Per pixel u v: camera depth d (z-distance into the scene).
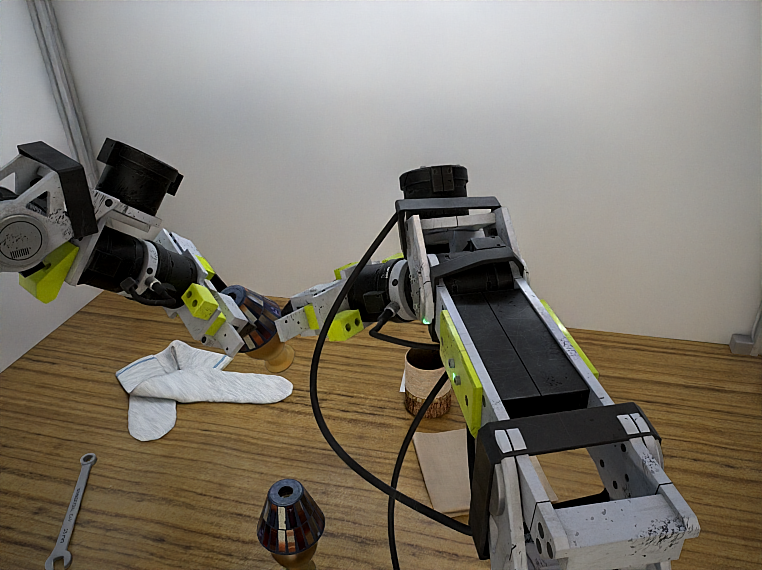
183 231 1.329
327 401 1.045
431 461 0.906
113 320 1.294
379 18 1.014
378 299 0.563
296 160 1.178
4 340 1.150
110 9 1.123
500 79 1.013
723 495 0.845
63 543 0.810
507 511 0.291
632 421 0.306
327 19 1.035
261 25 1.068
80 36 1.164
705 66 0.930
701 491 0.853
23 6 1.120
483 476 0.310
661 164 1.015
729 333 1.131
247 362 1.149
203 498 0.874
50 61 1.178
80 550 0.807
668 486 0.274
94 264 0.536
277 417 1.015
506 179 1.093
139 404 1.044
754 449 0.916
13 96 1.118
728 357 1.109
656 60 0.943
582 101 0.998
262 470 0.916
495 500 0.299
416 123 1.084
